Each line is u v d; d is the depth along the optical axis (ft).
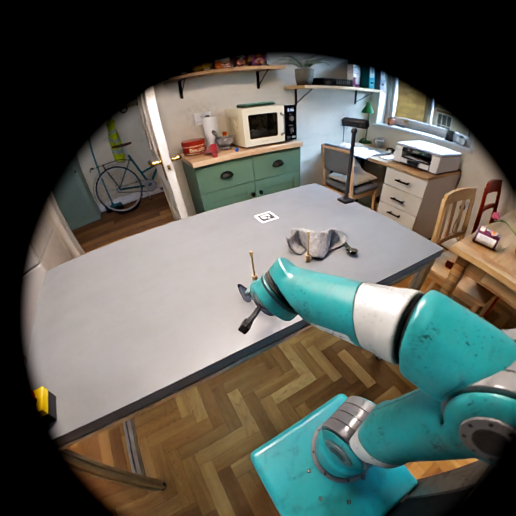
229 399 4.198
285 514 1.434
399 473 1.554
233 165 5.159
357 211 3.351
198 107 4.971
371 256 2.567
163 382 1.635
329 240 2.567
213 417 3.981
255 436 3.750
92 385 1.620
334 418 1.293
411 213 6.054
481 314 4.723
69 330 2.008
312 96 6.124
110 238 8.748
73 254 5.450
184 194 6.211
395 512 1.326
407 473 1.550
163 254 2.786
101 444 3.626
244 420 3.934
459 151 5.529
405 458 0.795
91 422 1.432
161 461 3.487
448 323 0.495
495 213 3.275
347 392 4.194
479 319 0.500
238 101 5.325
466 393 0.459
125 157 9.993
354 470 1.349
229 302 2.163
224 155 4.878
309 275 0.861
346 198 3.559
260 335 1.889
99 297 2.308
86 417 1.448
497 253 2.871
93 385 1.620
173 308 2.142
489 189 4.240
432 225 6.810
